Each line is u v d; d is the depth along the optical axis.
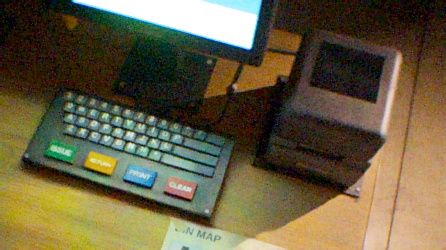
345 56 0.738
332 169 0.781
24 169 0.829
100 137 0.828
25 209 0.798
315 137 0.723
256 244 0.783
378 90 0.713
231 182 0.829
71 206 0.803
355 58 0.737
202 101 0.889
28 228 0.785
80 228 0.787
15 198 0.806
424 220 1.847
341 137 0.702
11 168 0.829
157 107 0.881
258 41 0.653
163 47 0.825
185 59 0.926
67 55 0.932
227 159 0.820
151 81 0.903
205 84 0.903
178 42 0.700
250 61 0.687
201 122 0.878
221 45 0.679
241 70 0.921
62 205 0.803
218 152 0.819
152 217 0.798
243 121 0.881
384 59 0.737
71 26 0.947
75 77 0.911
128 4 0.668
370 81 0.719
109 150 0.821
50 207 0.801
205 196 0.790
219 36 0.666
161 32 0.694
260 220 0.801
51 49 0.937
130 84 0.898
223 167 0.813
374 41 2.209
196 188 0.796
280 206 0.813
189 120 0.879
